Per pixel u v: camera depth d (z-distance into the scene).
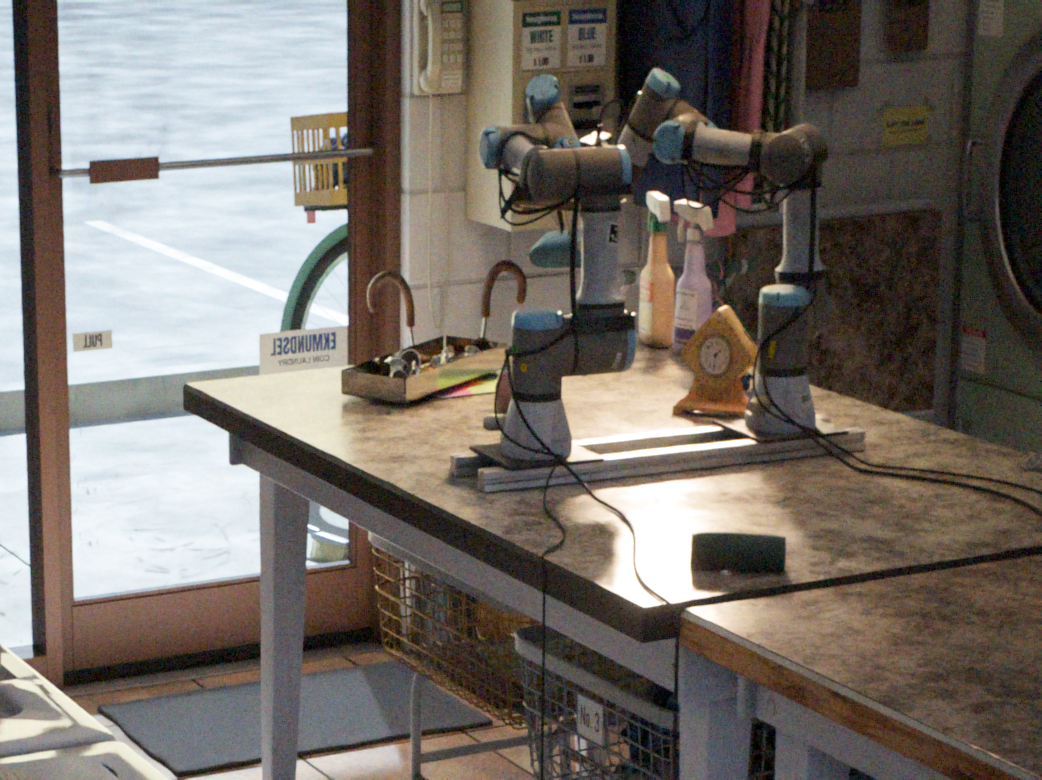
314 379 5.993
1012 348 8.165
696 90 7.353
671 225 7.932
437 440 5.451
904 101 8.168
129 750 3.739
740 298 7.971
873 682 4.028
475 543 4.852
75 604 7.547
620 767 4.935
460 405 5.739
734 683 4.506
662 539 4.750
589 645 4.760
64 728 3.826
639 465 5.165
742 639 4.240
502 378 5.645
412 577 6.009
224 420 5.789
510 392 5.661
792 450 5.270
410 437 5.478
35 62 7.123
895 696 3.968
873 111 8.131
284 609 6.049
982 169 8.129
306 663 7.774
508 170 5.224
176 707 7.404
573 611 4.798
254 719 7.304
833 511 4.907
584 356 5.104
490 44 7.438
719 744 4.542
